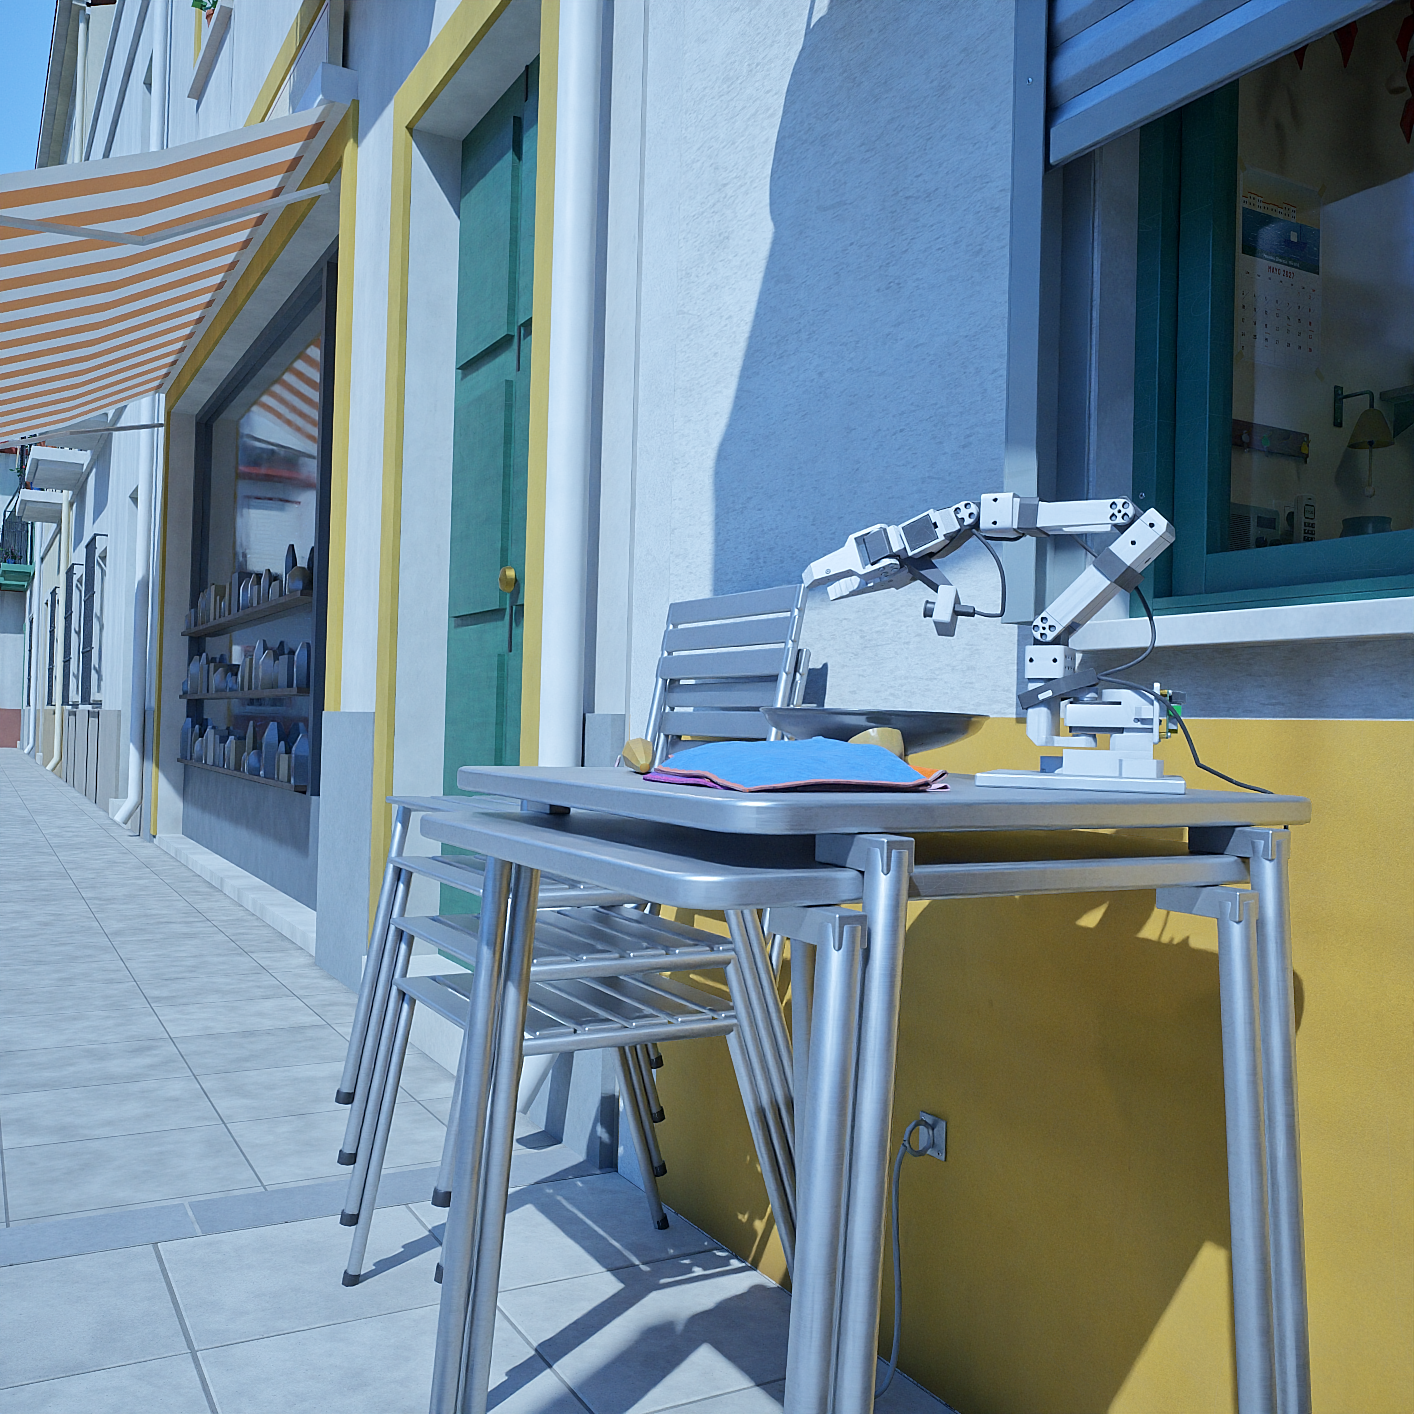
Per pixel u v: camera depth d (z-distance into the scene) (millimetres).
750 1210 2048
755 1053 1744
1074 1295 1456
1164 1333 1347
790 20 2054
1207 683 1326
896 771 976
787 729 1346
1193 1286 1318
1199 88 1263
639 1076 2151
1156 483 1463
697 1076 2207
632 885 846
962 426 1667
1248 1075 978
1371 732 1169
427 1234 2131
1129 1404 1384
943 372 1703
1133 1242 1386
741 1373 1698
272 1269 1979
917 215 1760
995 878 898
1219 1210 1293
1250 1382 982
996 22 1634
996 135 1628
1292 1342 997
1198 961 1324
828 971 802
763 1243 2013
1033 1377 1507
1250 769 1278
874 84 1855
